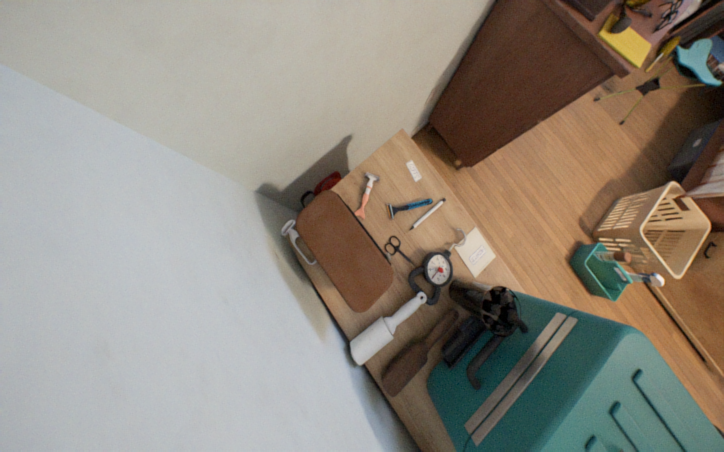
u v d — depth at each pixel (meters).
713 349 0.995
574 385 0.219
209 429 0.114
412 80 0.650
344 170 0.898
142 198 0.170
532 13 0.531
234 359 0.162
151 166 0.204
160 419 0.097
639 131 1.347
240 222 0.328
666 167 1.296
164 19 0.162
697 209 0.967
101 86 0.163
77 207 0.117
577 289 1.149
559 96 0.589
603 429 0.204
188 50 0.192
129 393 0.092
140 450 0.084
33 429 0.063
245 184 0.447
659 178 1.280
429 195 0.485
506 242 1.203
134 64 0.169
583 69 0.506
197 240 0.207
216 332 0.162
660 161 1.304
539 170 1.287
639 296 1.138
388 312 0.439
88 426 0.074
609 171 1.288
